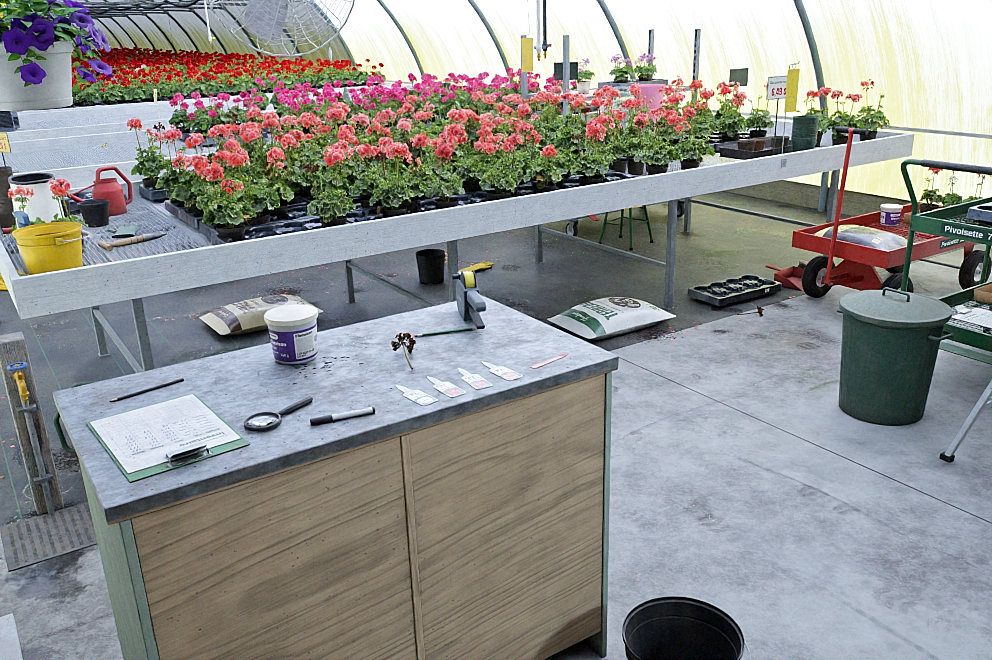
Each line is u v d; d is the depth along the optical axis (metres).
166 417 1.800
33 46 2.265
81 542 2.949
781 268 5.804
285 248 3.431
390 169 4.119
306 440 1.693
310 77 10.702
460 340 2.191
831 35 6.589
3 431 3.797
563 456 2.058
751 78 7.524
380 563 1.844
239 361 2.100
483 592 2.038
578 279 5.706
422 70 12.292
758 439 3.515
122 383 1.992
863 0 6.137
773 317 4.892
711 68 7.828
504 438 1.939
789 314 4.932
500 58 10.539
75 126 8.296
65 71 2.371
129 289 3.146
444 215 3.792
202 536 1.597
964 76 5.966
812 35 6.677
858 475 3.223
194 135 3.915
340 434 1.713
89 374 4.394
